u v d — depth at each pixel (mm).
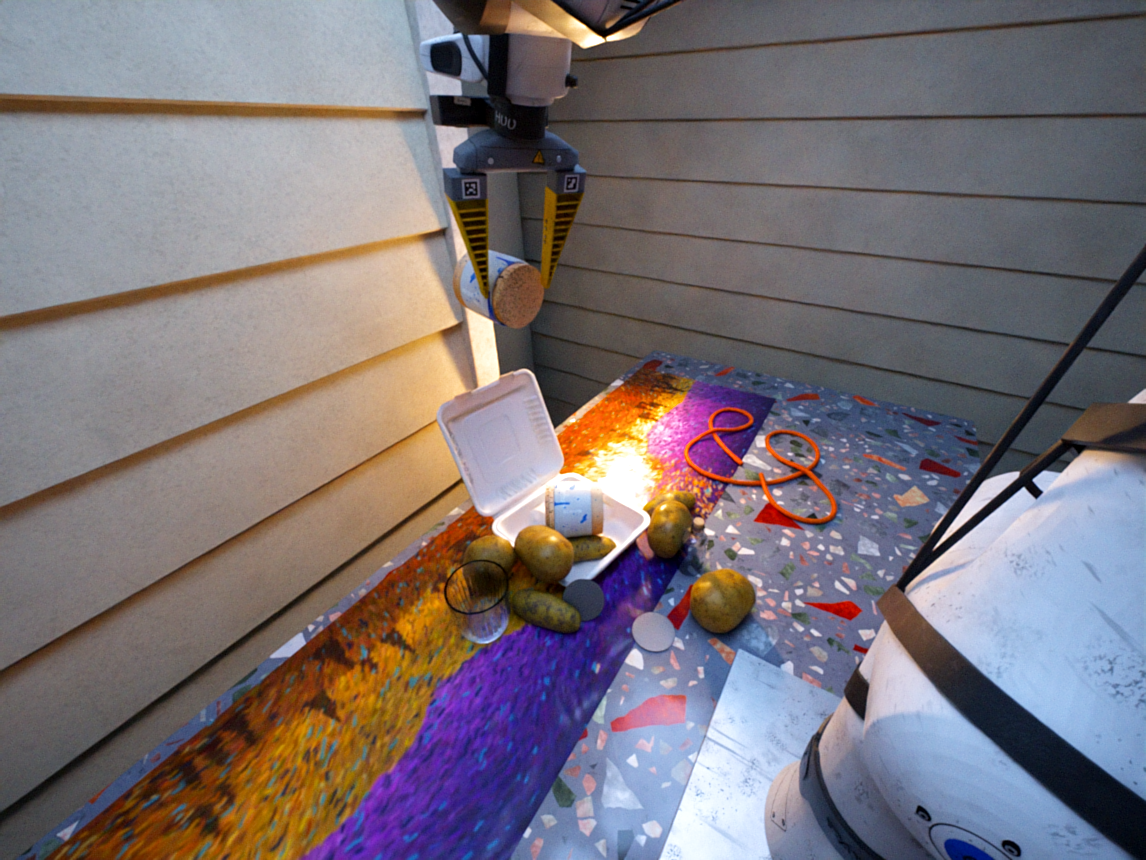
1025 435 1230
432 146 663
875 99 1075
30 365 406
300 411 619
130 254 433
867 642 616
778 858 420
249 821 457
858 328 1324
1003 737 166
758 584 695
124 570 500
